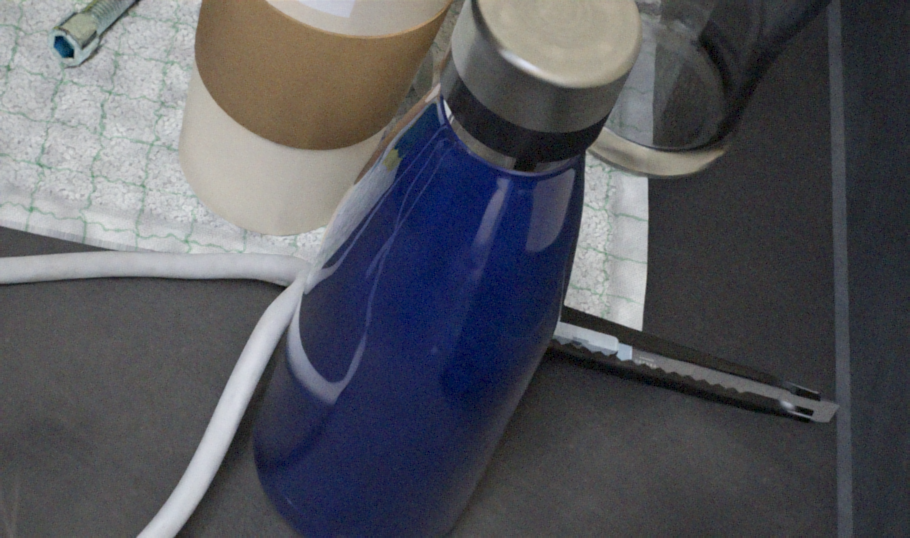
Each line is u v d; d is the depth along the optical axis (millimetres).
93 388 741
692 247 833
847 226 859
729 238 840
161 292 767
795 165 866
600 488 770
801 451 798
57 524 713
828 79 894
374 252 641
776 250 842
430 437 676
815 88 890
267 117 735
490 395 666
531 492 762
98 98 796
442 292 634
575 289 805
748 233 843
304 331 681
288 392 698
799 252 845
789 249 844
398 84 735
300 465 705
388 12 697
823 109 885
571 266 654
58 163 778
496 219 620
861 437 799
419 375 654
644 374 789
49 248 765
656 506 772
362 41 704
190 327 762
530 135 597
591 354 785
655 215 836
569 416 782
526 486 763
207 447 696
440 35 850
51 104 790
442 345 646
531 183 615
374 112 740
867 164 851
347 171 767
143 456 733
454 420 671
